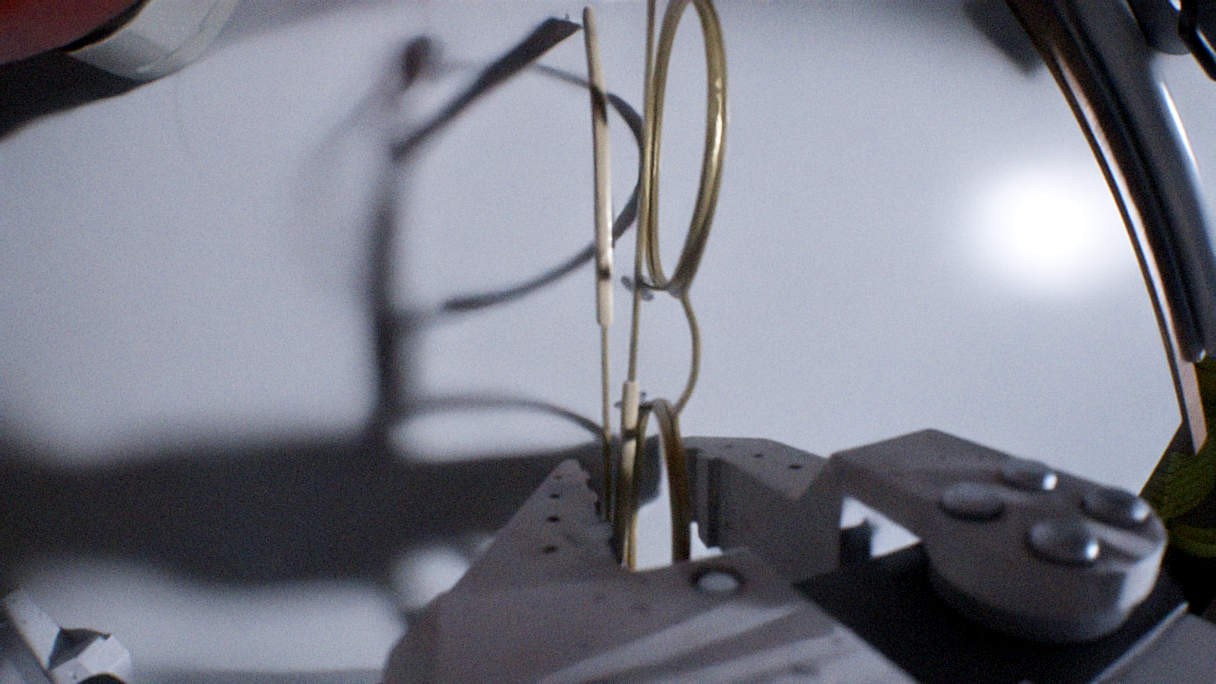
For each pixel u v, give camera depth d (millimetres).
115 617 106
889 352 121
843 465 53
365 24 95
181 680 111
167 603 107
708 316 113
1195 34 77
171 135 92
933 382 124
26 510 97
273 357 103
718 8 103
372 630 115
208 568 108
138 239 94
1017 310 125
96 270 93
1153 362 140
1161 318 139
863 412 122
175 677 111
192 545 106
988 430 130
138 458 101
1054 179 121
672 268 111
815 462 81
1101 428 139
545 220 106
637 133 106
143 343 98
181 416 102
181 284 97
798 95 108
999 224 120
